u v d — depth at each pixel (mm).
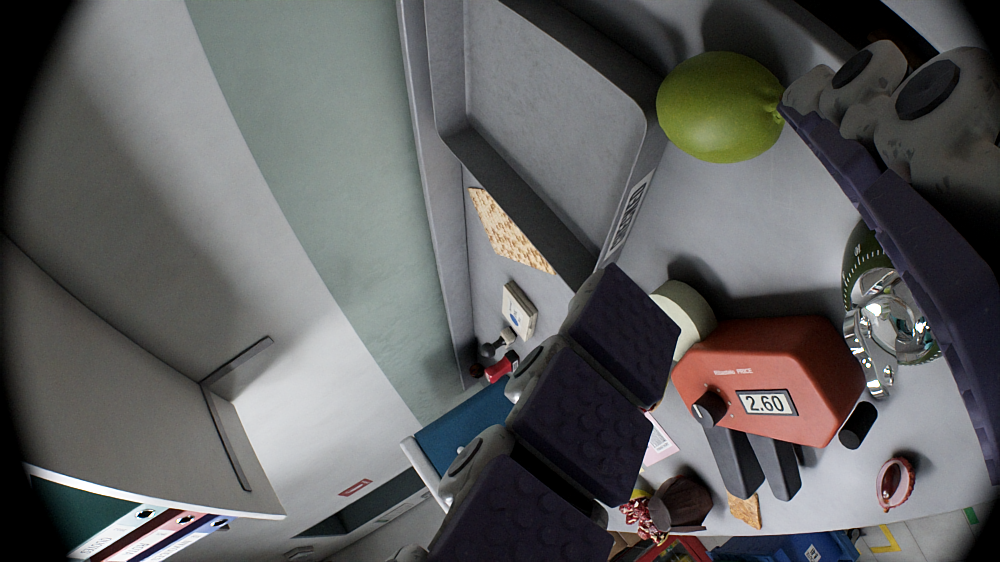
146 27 256
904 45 493
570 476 67
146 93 302
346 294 776
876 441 248
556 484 66
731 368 300
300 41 383
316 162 522
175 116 344
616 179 376
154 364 521
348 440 1352
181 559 1246
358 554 3417
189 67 319
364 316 869
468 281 964
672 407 503
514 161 513
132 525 385
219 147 410
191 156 391
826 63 173
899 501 211
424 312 1018
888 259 163
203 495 456
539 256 597
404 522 3595
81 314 367
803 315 270
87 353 350
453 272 894
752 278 302
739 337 302
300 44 386
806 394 242
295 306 706
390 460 1872
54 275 328
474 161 527
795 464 322
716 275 335
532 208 497
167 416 483
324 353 875
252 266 575
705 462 497
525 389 75
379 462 1789
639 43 274
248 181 471
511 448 65
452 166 650
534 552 53
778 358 252
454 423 1070
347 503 2061
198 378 653
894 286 161
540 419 66
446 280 901
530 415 66
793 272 265
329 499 1792
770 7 181
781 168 234
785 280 274
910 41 492
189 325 559
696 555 3120
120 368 415
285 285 652
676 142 222
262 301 641
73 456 245
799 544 1430
